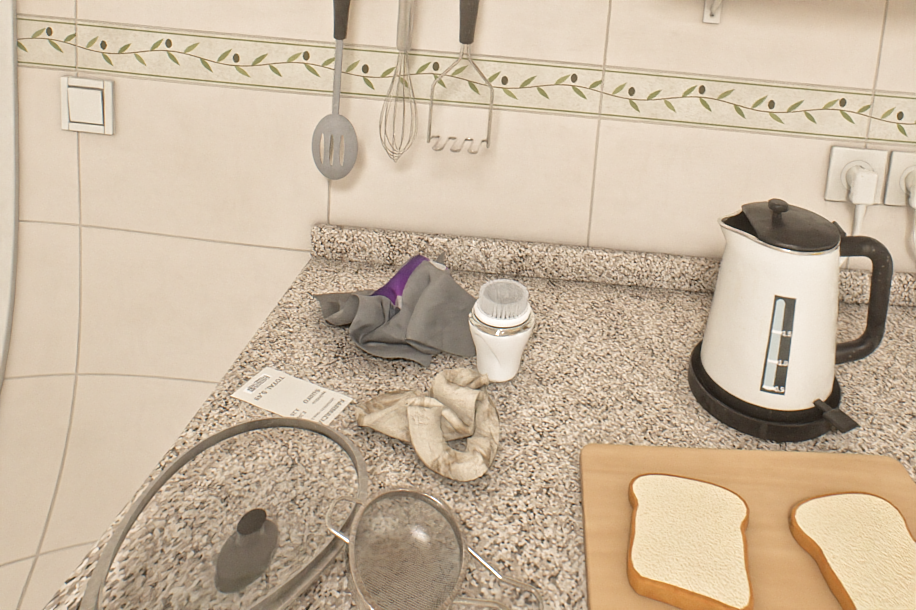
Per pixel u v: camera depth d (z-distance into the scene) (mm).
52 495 1114
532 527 610
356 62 1019
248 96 1028
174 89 1028
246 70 1023
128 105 1032
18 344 1084
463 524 607
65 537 1122
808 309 744
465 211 1048
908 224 1043
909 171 1022
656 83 1018
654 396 802
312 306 918
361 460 606
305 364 801
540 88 1021
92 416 1100
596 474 658
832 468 687
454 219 1050
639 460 680
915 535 628
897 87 1015
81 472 1111
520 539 597
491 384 799
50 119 1037
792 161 1032
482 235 1052
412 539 588
